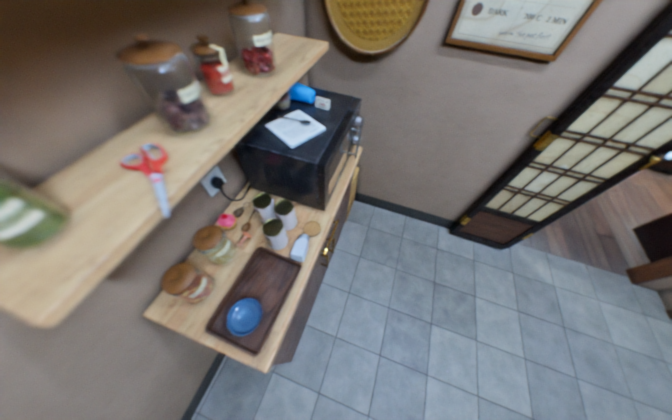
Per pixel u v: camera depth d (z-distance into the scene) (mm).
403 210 1911
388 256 1725
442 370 1312
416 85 1109
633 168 1005
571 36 791
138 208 362
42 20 338
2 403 425
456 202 1631
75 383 543
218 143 464
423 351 1364
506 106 1048
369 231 1851
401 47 1007
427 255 1743
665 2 687
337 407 1197
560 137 1017
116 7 412
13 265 300
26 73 338
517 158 1223
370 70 1127
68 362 514
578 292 1618
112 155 431
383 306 1509
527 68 917
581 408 1235
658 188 2291
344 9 950
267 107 579
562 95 946
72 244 321
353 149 1144
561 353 1387
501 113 1078
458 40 904
